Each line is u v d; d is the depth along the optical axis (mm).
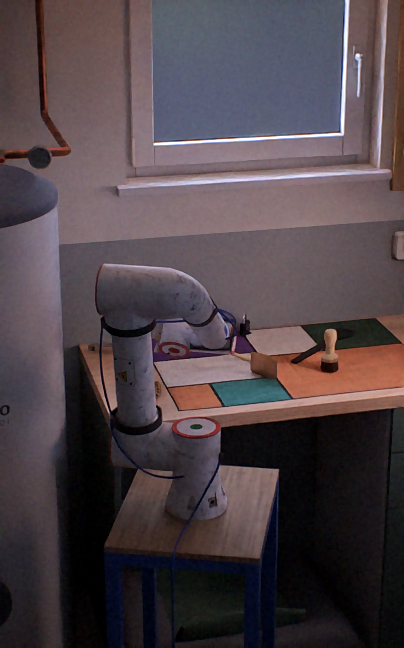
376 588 3750
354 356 3766
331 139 3910
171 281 2762
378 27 3822
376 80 3875
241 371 3653
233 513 3036
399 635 3801
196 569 2880
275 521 3270
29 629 3442
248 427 4111
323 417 4096
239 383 3571
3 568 3330
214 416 3377
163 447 2973
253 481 3189
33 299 3165
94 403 3624
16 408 3207
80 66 3565
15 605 3388
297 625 3799
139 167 3801
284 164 3921
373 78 3897
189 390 3524
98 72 3585
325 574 4222
